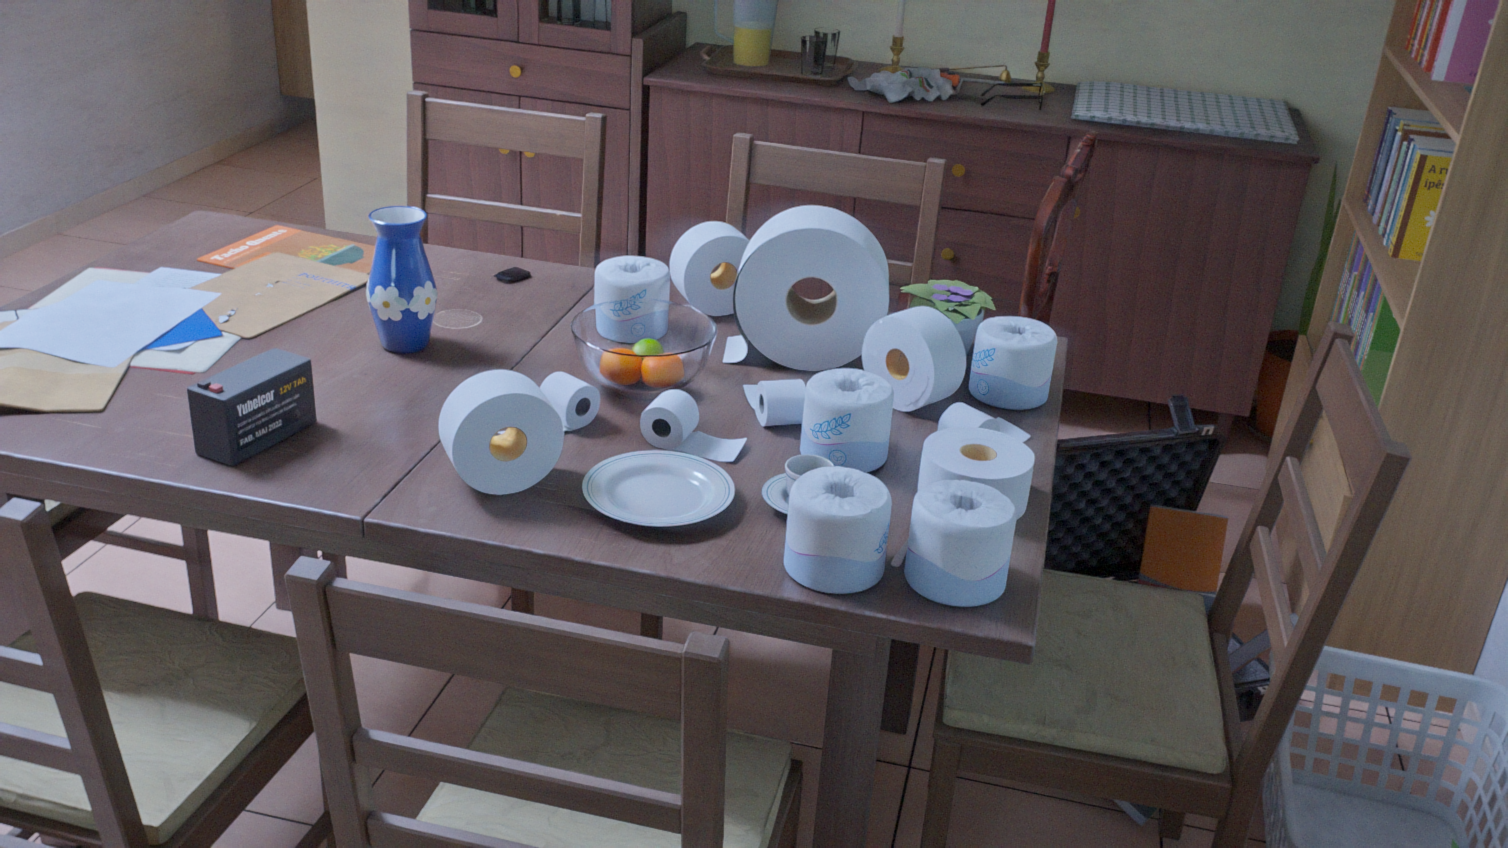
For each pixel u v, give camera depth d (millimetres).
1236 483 3517
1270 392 3693
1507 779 2274
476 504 1721
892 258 3579
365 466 1788
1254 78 3629
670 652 1201
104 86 4665
